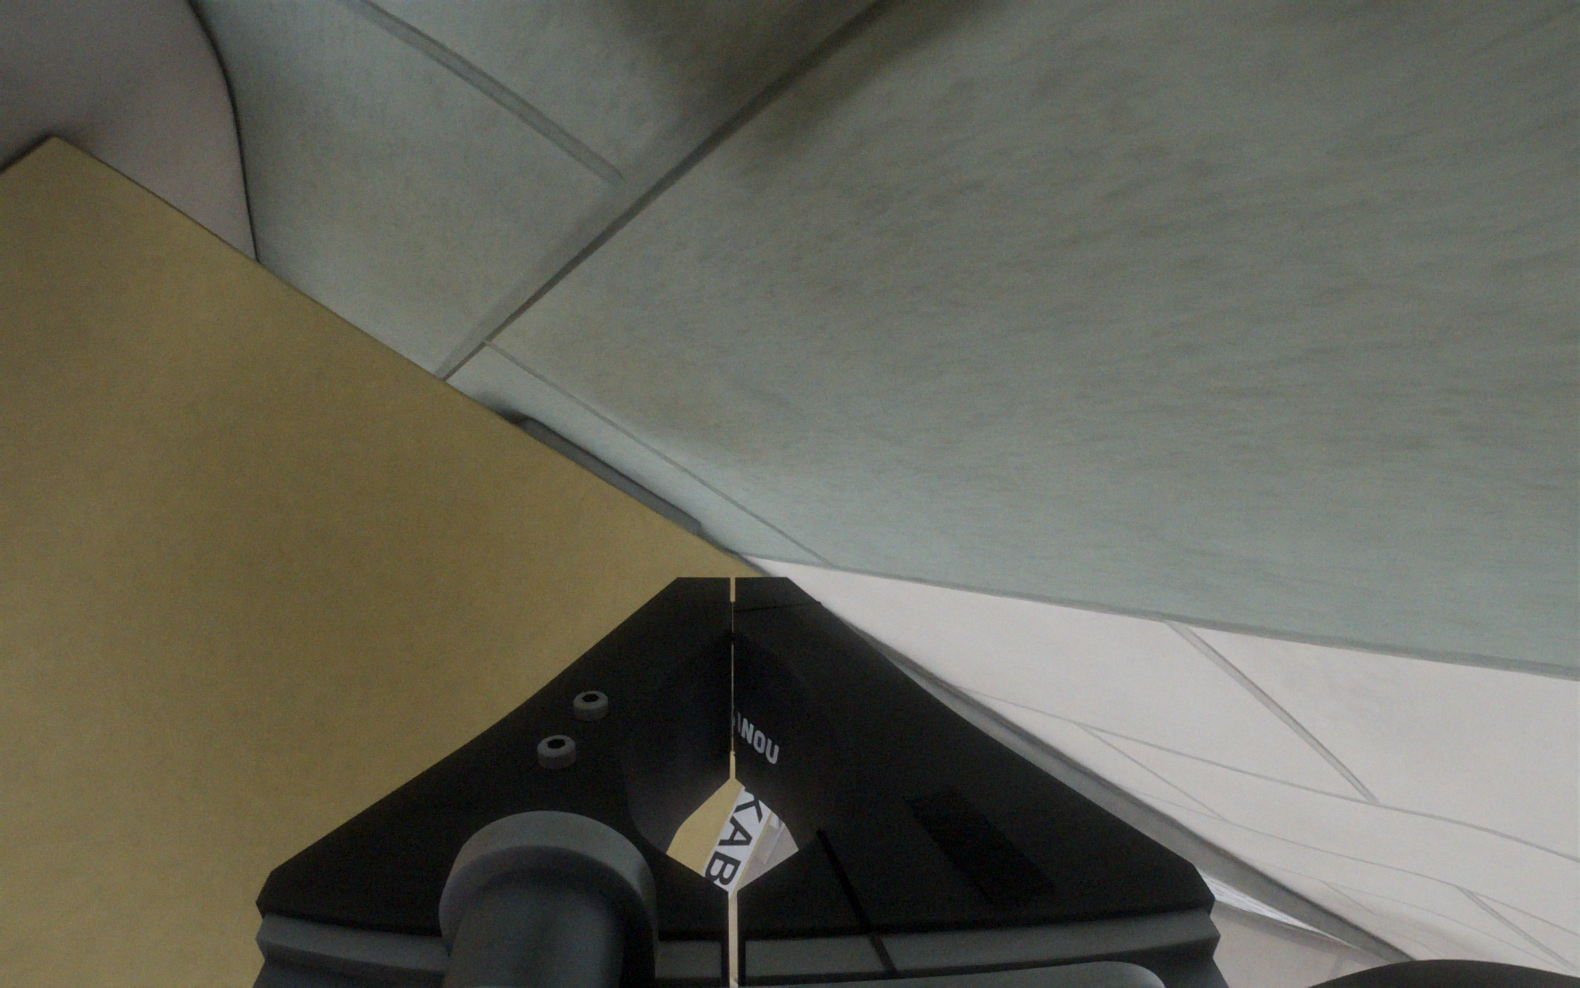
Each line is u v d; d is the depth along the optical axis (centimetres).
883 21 11.0
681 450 37.6
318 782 19.7
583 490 22.8
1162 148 10.7
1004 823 8.4
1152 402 16.5
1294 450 15.5
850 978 6.7
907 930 7.1
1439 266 9.4
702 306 22.4
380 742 20.4
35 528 16.1
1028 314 15.8
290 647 19.4
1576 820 25.1
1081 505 22.6
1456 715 22.0
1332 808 41.8
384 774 20.5
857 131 13.4
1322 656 23.9
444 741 21.2
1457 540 14.7
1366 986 6.8
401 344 45.4
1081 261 13.7
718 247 19.0
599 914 6.0
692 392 29.4
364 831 7.9
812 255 17.4
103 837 16.8
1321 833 50.0
